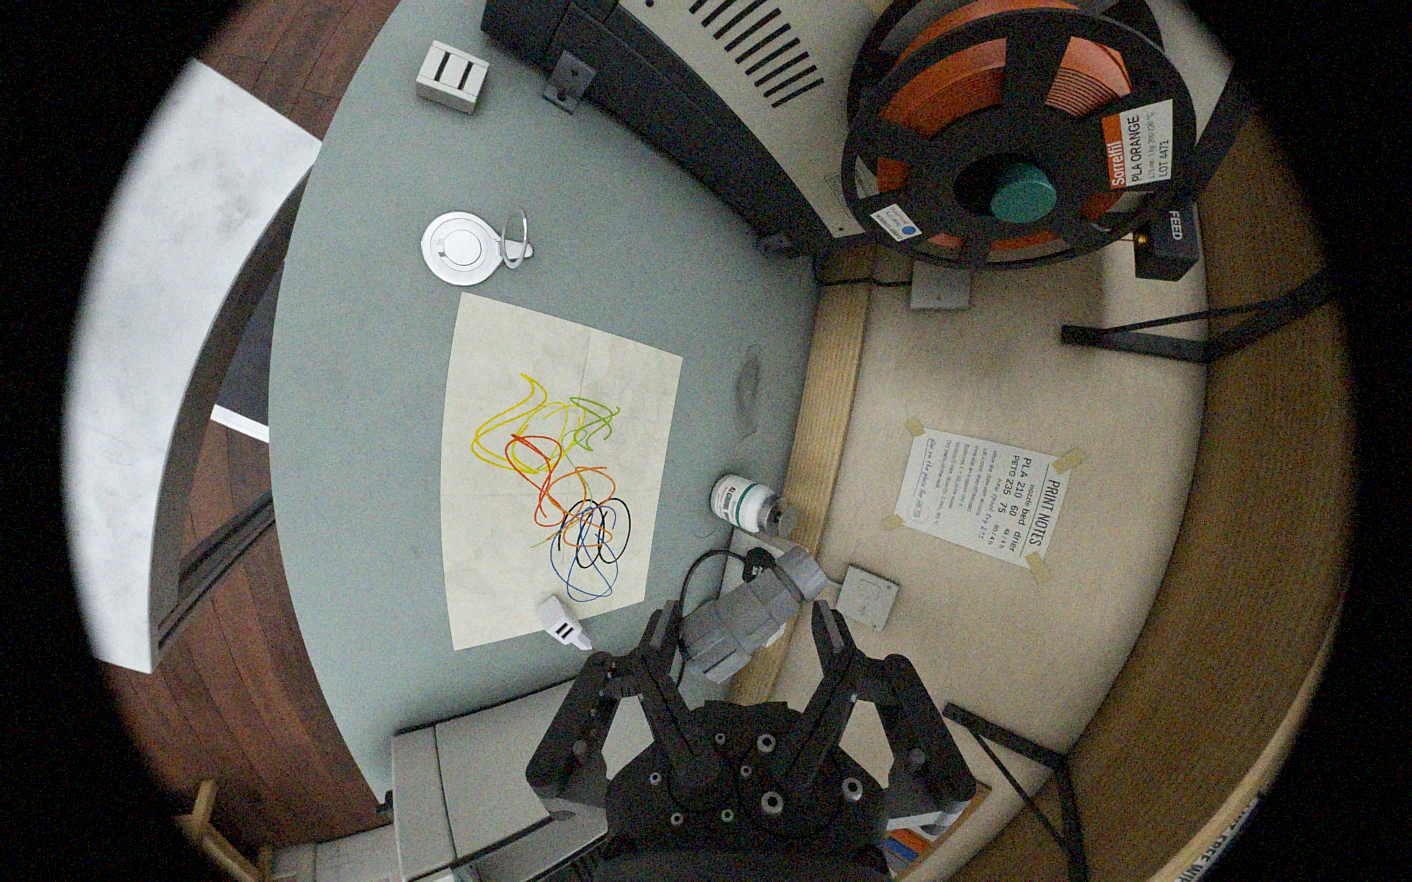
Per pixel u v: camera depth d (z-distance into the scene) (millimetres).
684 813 56
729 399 385
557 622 234
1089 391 243
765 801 57
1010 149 92
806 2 89
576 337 233
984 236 159
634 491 309
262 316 295
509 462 216
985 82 70
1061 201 103
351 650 140
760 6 96
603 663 110
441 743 169
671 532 361
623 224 235
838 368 470
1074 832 116
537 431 228
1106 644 202
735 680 580
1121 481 215
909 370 408
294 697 466
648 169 234
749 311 377
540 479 237
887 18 81
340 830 474
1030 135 80
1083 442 248
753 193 273
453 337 170
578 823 201
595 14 103
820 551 497
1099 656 205
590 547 284
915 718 75
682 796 61
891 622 401
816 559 501
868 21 91
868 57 106
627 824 53
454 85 107
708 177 259
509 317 193
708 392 356
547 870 151
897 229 187
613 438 280
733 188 270
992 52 60
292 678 470
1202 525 132
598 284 235
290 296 94
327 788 484
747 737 79
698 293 313
